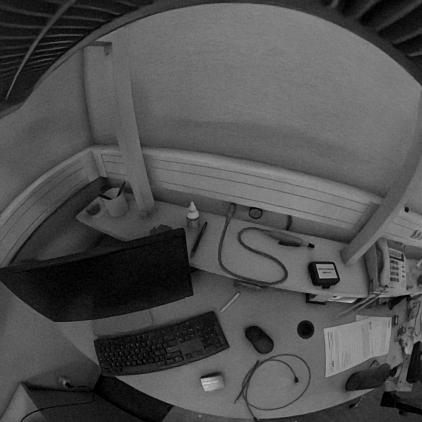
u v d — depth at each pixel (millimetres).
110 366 286
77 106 404
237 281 577
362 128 273
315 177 383
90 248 636
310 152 364
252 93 322
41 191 328
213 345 396
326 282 340
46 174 358
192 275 611
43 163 348
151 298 403
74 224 533
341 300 484
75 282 249
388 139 249
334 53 191
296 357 358
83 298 290
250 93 323
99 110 446
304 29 179
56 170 375
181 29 247
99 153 489
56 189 385
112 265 265
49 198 363
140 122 444
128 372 292
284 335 427
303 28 178
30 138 266
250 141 398
